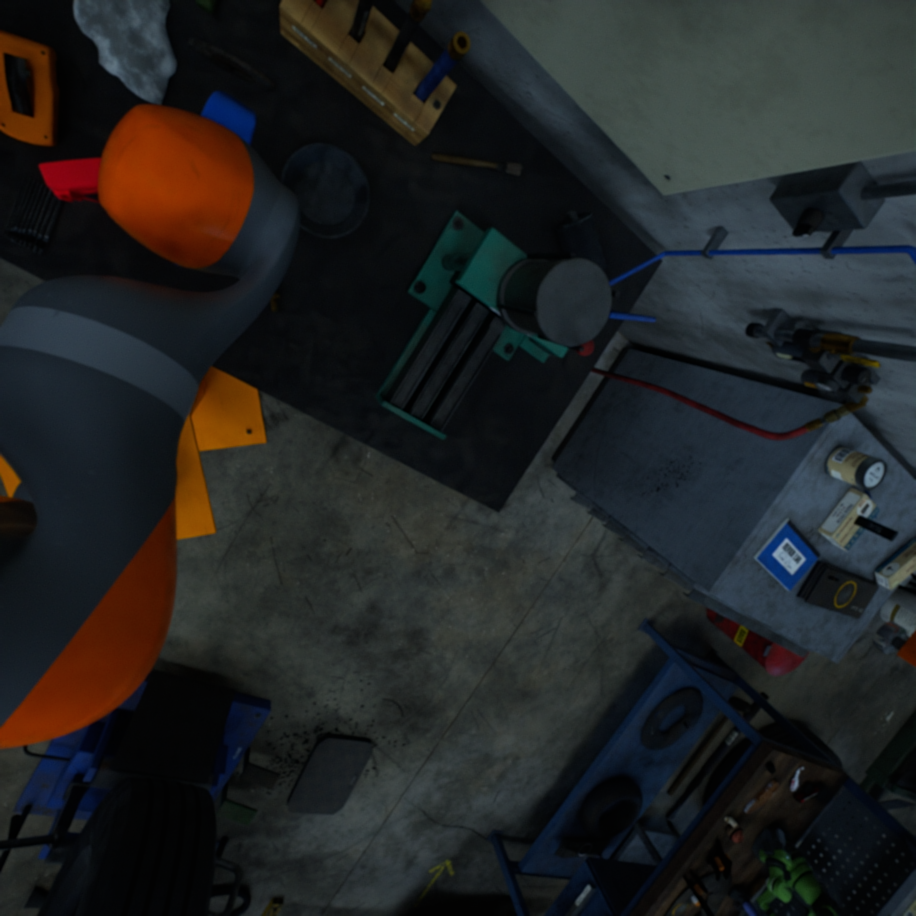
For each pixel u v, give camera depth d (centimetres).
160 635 38.7
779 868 189.8
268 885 257.2
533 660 265.2
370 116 89.9
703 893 226.2
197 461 104.5
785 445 140.6
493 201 101.5
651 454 179.6
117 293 37.8
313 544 205.3
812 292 99.3
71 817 171.2
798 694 359.8
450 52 65.3
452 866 298.9
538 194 103.8
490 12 79.9
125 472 36.9
